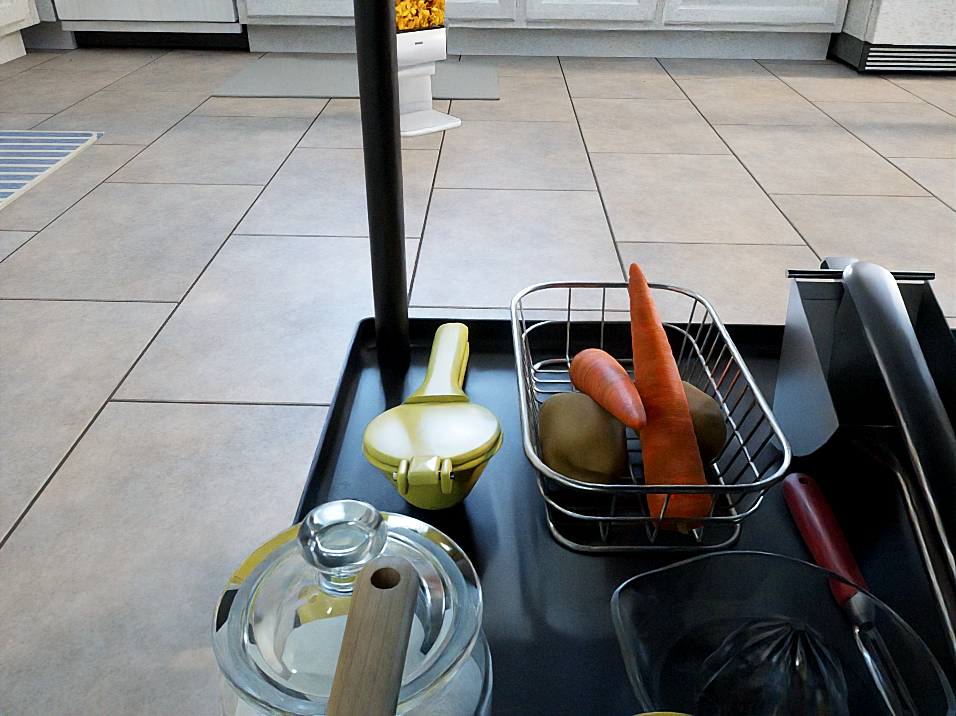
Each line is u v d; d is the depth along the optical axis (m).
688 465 0.430
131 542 0.748
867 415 0.500
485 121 2.004
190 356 1.032
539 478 0.446
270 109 2.083
